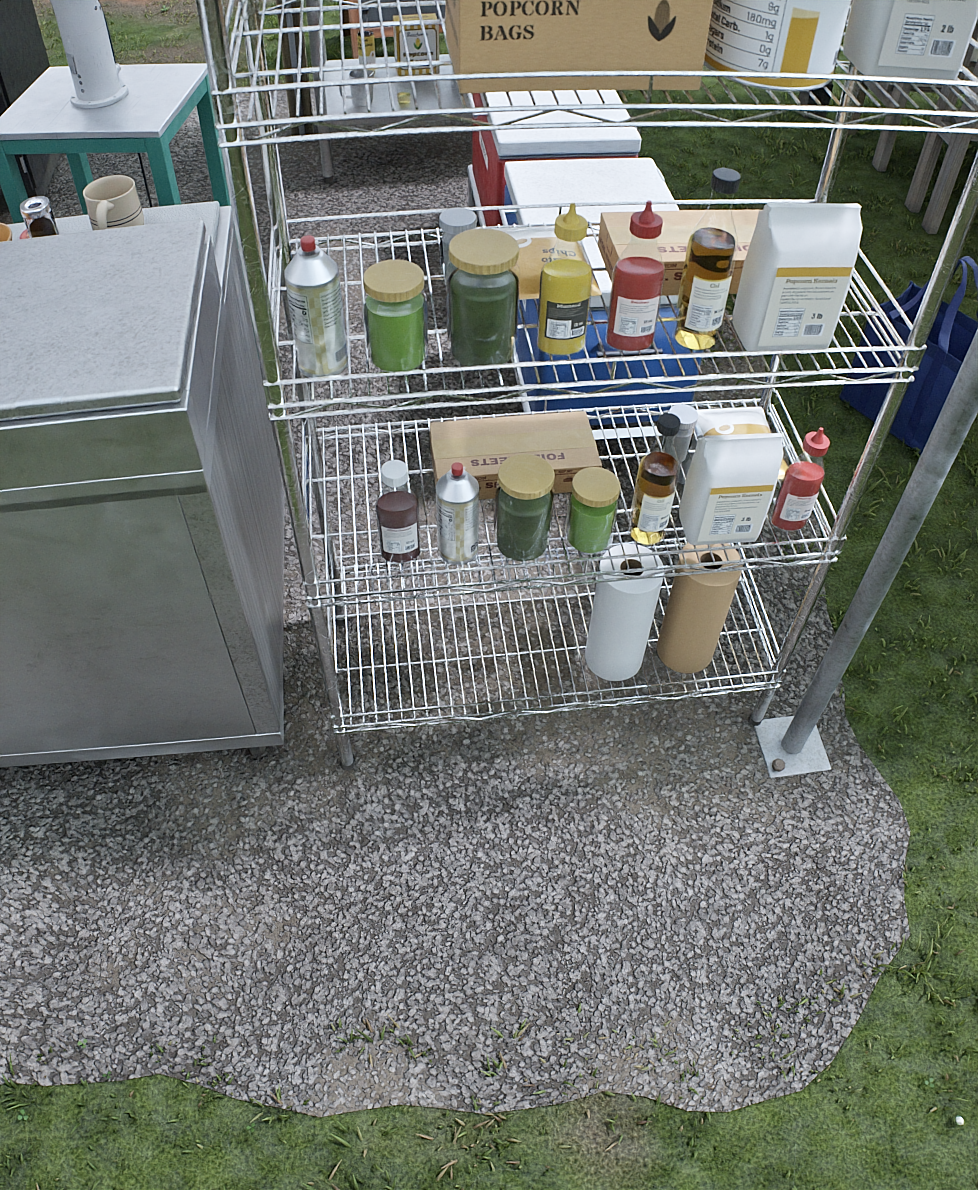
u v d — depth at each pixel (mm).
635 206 2255
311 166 3545
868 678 2137
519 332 2420
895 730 2061
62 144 1847
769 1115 1577
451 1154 1541
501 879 1850
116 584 1455
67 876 1832
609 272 1399
